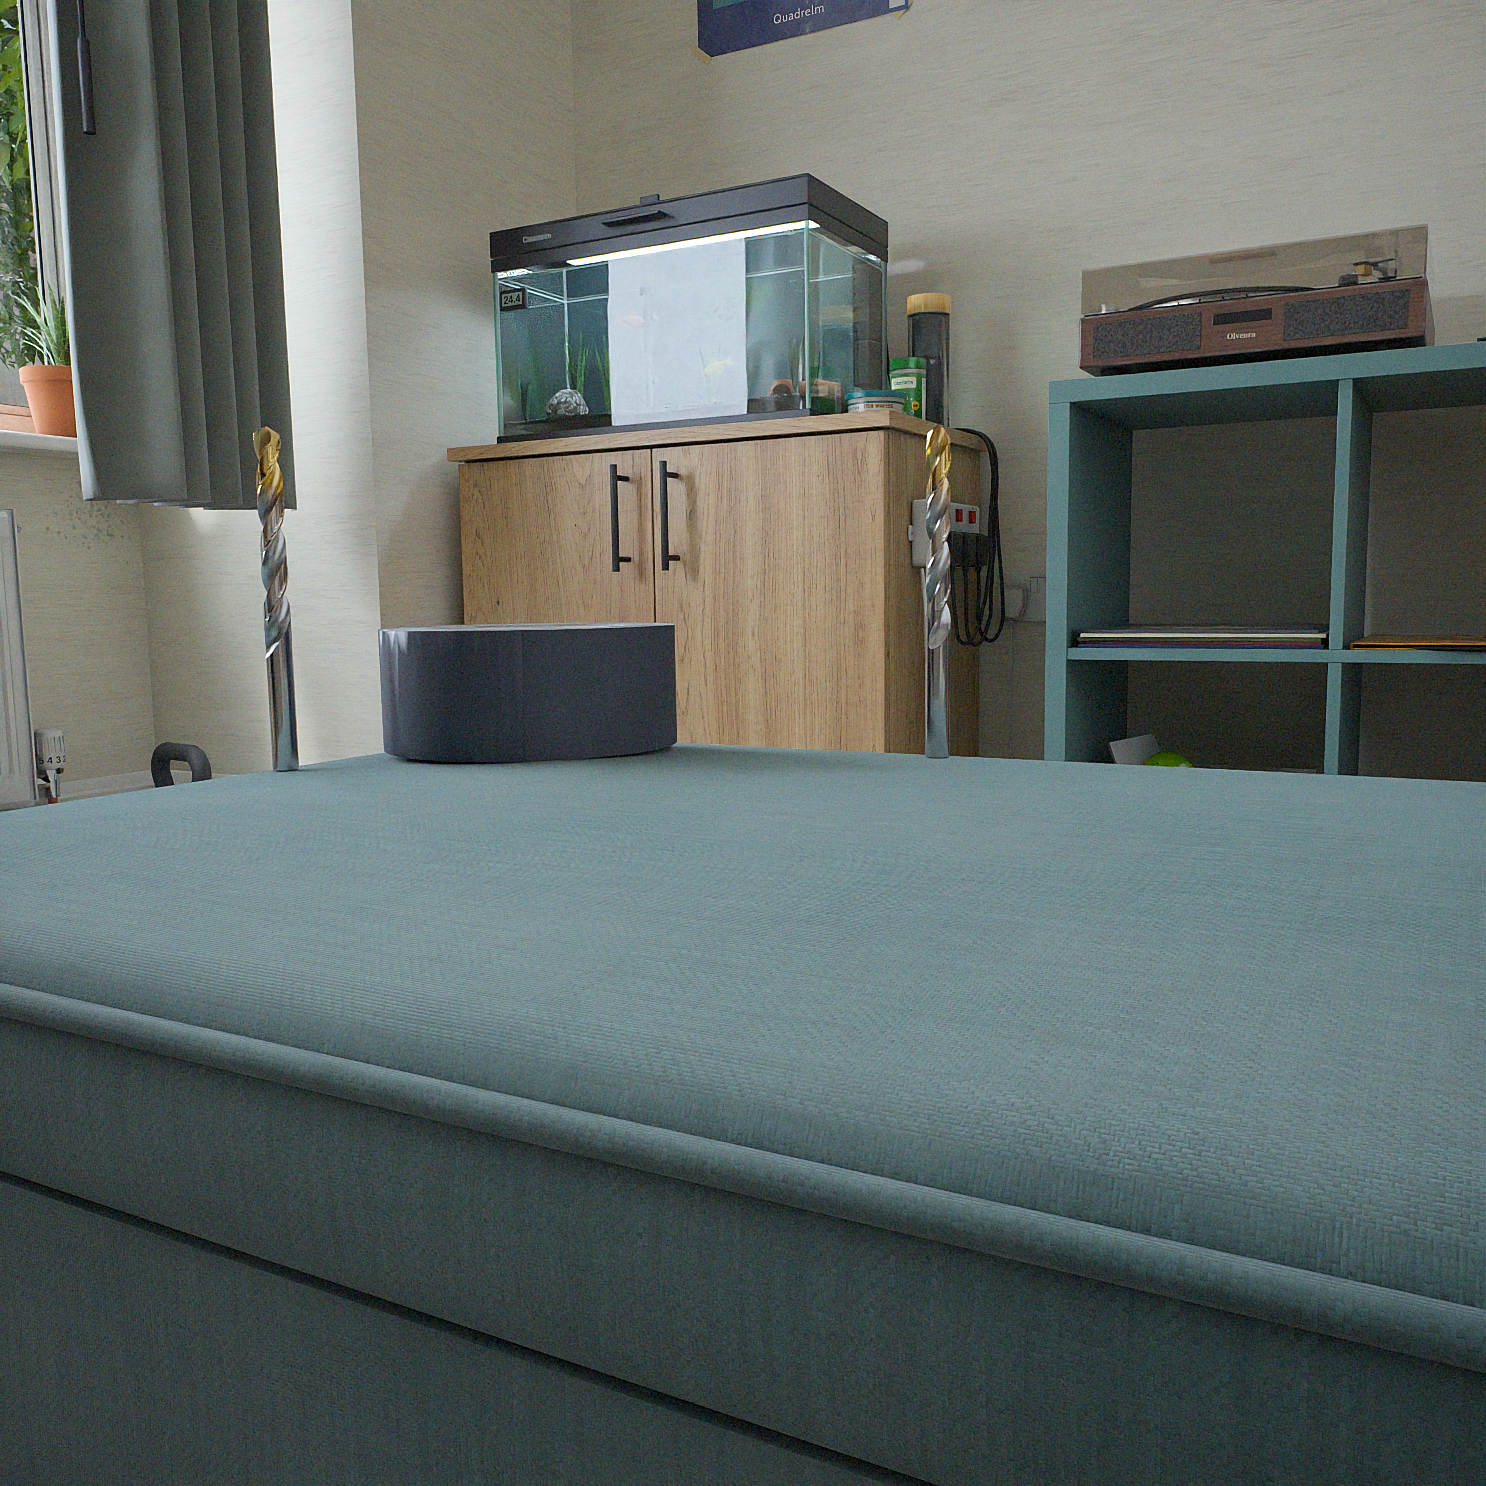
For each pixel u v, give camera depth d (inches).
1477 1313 5.55
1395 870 10.96
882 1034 8.04
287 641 19.94
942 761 19.84
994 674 89.94
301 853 13.02
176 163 73.06
